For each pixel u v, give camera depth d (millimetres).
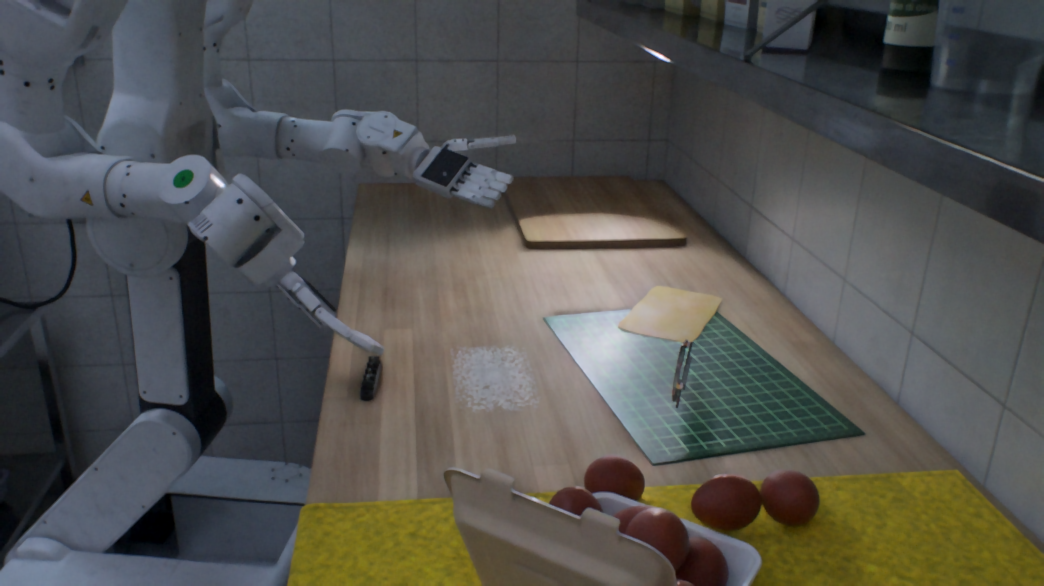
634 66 2218
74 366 2342
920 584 874
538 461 1071
